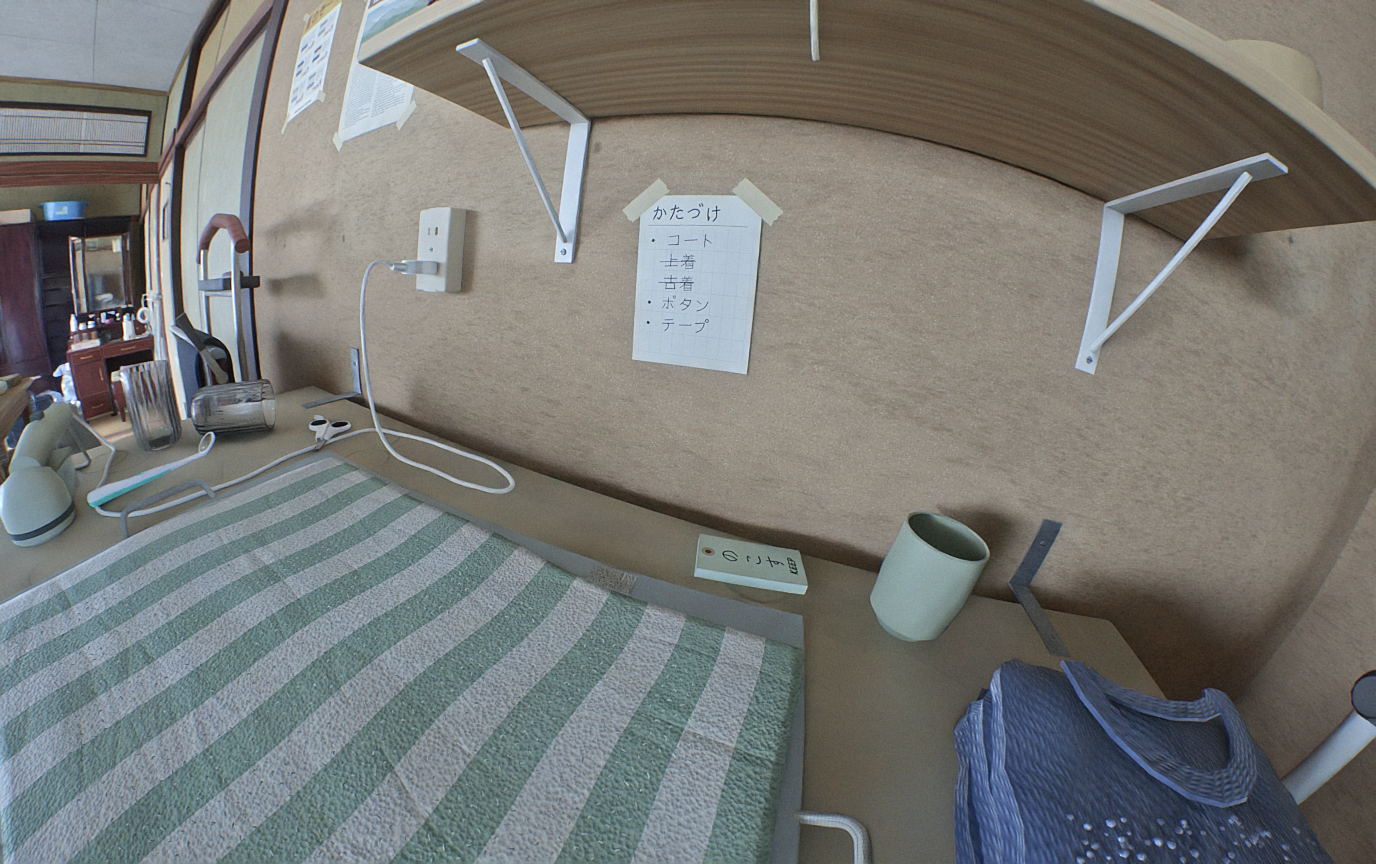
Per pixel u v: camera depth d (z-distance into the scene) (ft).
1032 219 0.656
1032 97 0.378
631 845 0.330
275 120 1.637
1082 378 0.697
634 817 0.367
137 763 0.171
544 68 0.695
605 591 0.779
